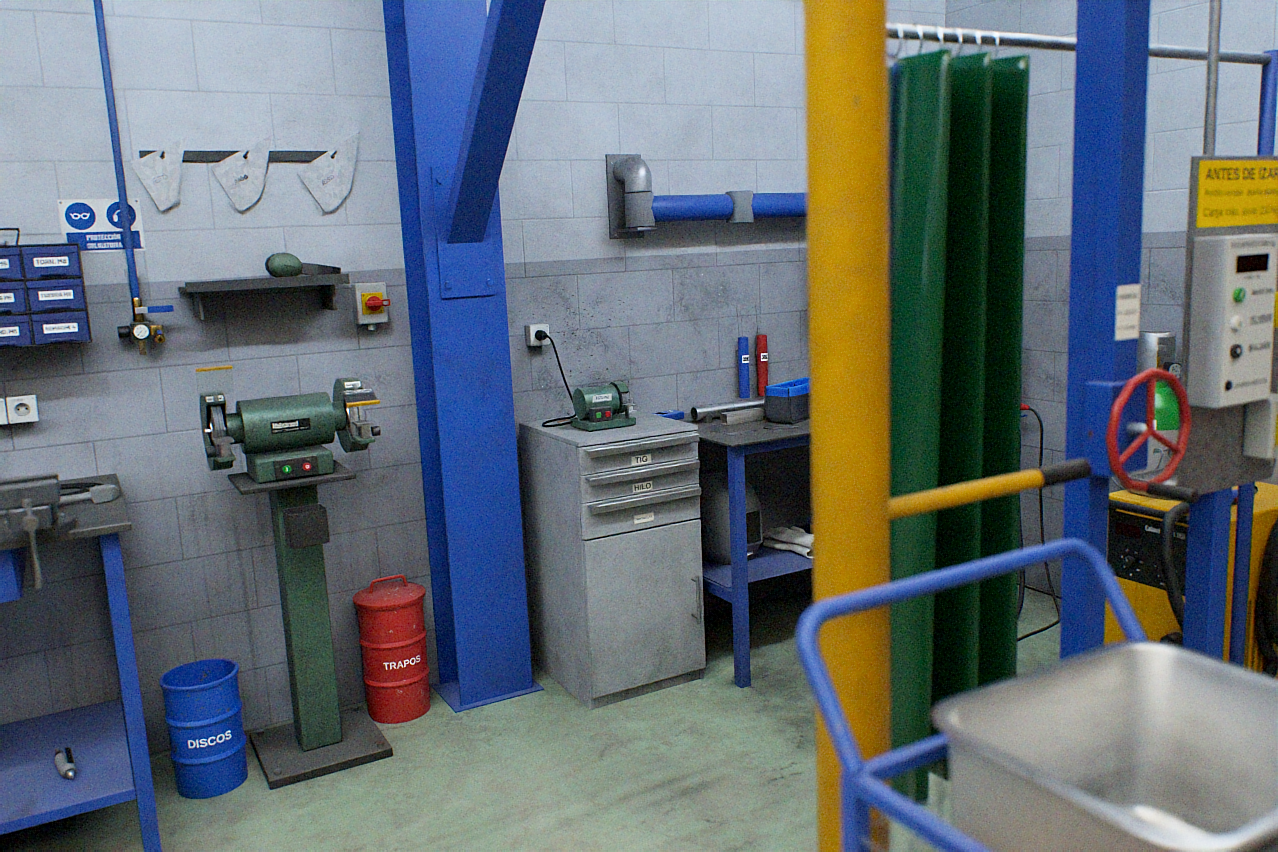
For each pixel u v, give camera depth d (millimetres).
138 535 3147
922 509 1610
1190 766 1383
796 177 4155
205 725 2925
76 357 3006
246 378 3240
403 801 2898
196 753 2935
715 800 2829
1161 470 3177
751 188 4058
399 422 3495
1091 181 1961
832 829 1606
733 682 3578
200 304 3001
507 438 3434
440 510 3579
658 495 3368
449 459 3346
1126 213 1925
